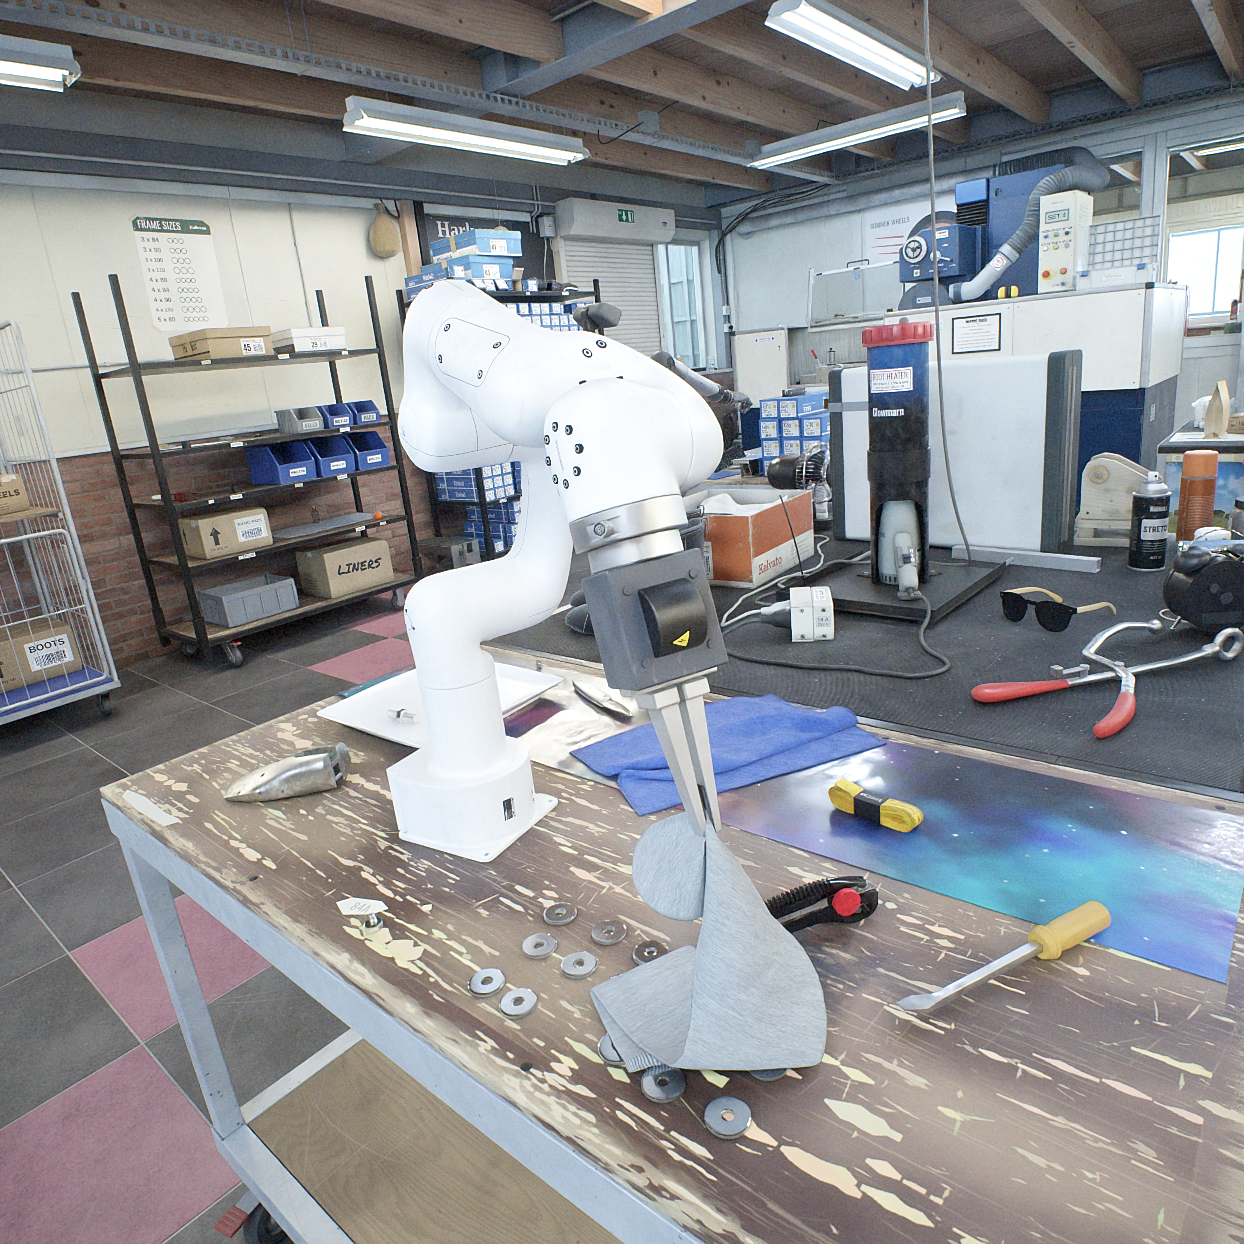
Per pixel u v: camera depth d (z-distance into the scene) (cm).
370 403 465.8
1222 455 300.1
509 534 549.9
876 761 94.6
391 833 90.1
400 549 562.2
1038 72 535.5
